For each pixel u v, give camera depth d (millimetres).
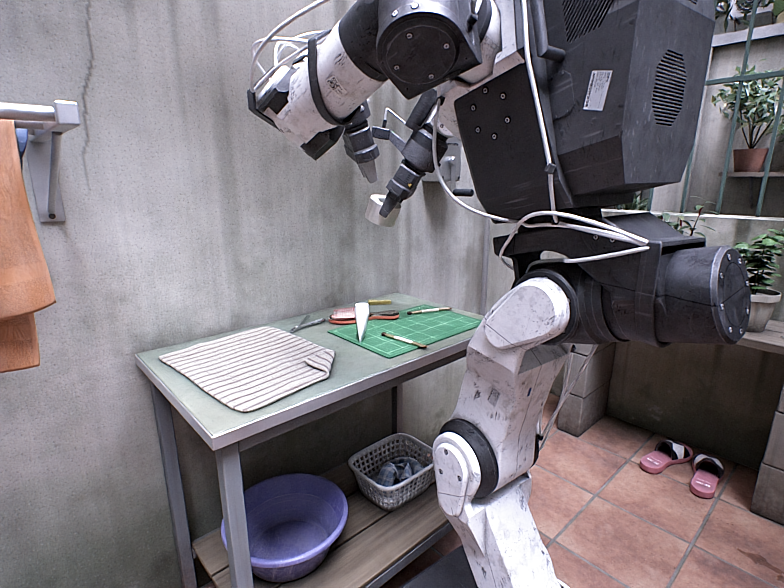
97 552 1040
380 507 1250
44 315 889
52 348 908
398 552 1110
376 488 1217
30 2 791
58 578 995
